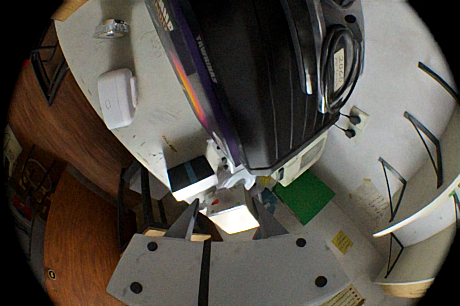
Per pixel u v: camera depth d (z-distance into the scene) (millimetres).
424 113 116
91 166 754
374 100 290
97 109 185
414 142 187
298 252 58
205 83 111
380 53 170
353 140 455
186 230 100
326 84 83
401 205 210
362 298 287
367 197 490
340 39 70
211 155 436
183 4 51
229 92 100
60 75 199
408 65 101
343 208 713
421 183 140
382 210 402
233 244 66
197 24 60
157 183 952
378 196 416
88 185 742
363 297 288
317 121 168
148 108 255
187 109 307
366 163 441
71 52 73
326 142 632
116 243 726
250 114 114
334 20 54
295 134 159
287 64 92
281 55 84
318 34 64
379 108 285
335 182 701
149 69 207
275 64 87
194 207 133
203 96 128
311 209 688
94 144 698
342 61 89
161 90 248
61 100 359
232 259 57
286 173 459
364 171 467
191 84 148
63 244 248
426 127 122
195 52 89
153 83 229
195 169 369
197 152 400
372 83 263
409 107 167
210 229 902
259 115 114
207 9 50
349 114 424
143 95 232
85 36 76
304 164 530
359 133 411
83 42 82
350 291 371
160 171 369
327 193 715
